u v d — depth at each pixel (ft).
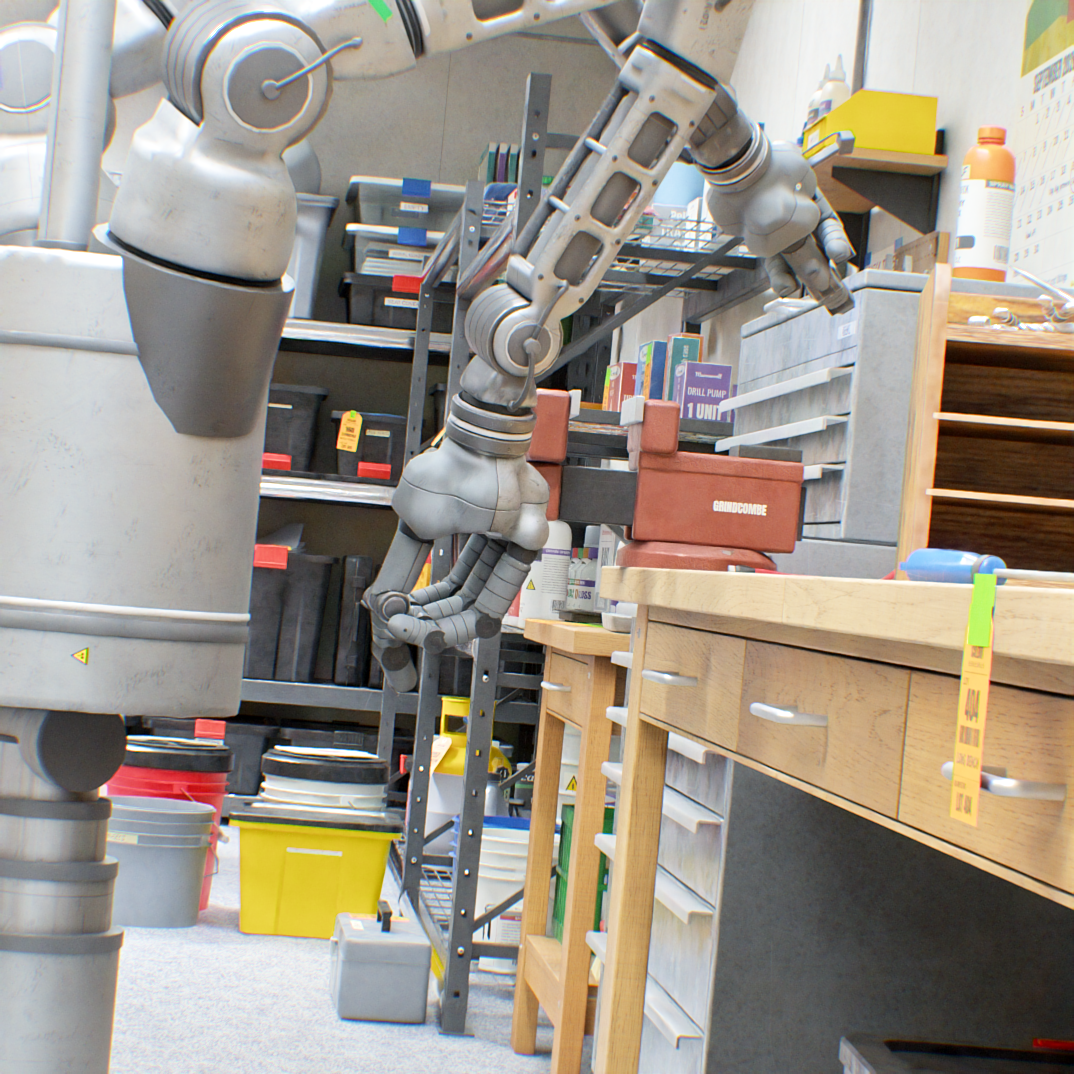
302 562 30.724
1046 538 8.620
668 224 21.444
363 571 30.945
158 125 8.741
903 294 11.865
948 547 8.640
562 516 10.589
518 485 9.470
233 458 8.920
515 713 30.921
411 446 29.925
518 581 9.528
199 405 8.728
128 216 8.666
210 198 8.562
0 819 8.980
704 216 20.595
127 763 23.205
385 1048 17.645
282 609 30.748
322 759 23.368
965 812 5.383
